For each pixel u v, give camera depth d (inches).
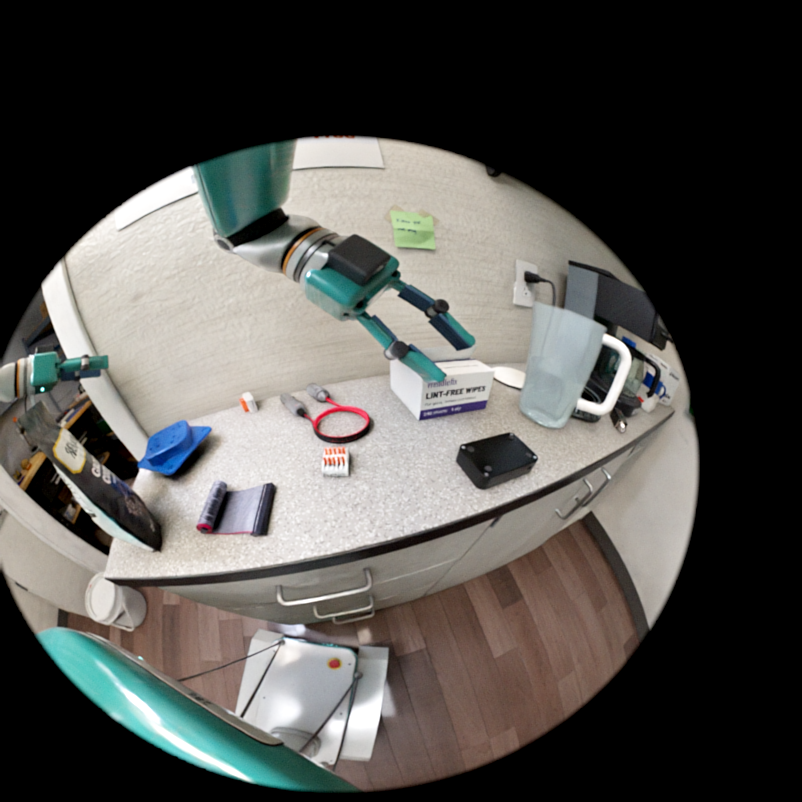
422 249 10.64
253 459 12.33
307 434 13.26
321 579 12.82
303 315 13.40
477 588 34.23
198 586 11.12
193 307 11.06
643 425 10.18
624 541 24.62
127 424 14.90
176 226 6.36
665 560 12.46
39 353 5.09
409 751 14.32
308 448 12.39
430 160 4.29
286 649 24.67
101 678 2.61
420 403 12.12
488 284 12.68
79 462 5.24
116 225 3.97
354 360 16.61
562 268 10.32
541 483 8.82
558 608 26.67
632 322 6.11
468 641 27.86
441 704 20.58
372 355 16.54
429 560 14.75
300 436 13.21
